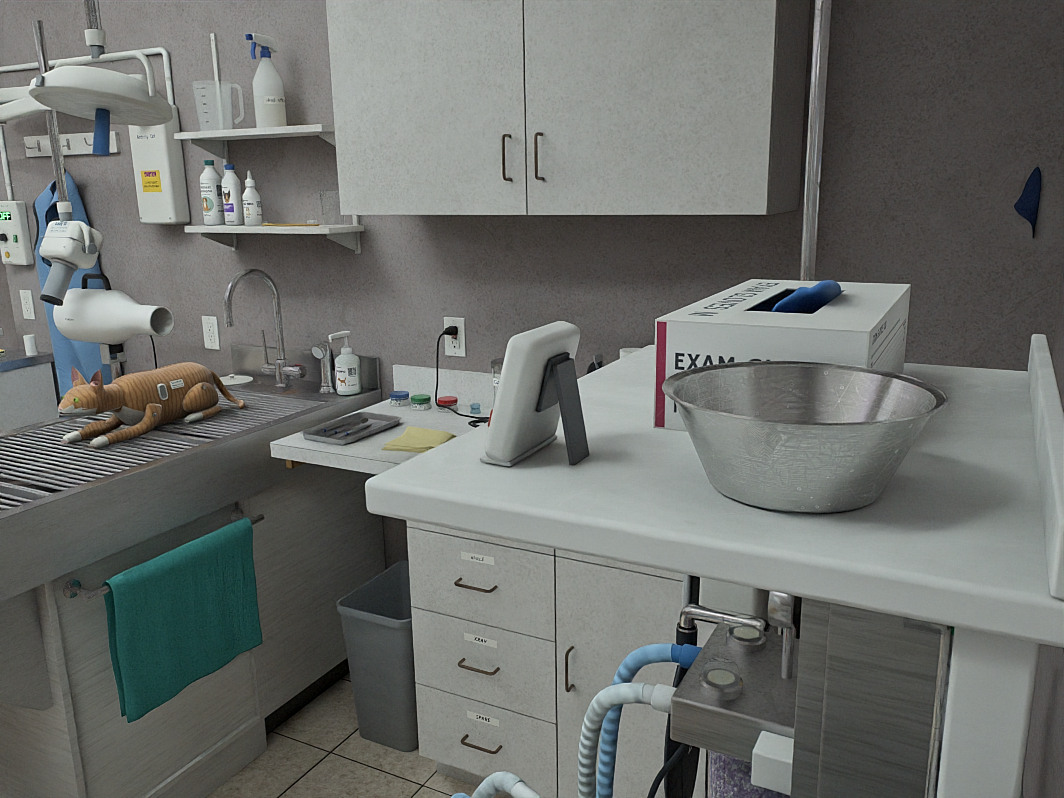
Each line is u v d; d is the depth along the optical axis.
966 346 1.939
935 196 1.902
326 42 2.551
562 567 1.933
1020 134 1.805
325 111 2.606
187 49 2.804
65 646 1.891
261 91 2.550
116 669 1.913
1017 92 1.792
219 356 3.045
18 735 2.007
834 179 1.989
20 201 3.335
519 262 2.413
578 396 0.500
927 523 0.398
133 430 2.238
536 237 2.372
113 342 2.827
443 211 2.130
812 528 0.395
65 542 1.831
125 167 3.055
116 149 3.034
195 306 3.046
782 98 1.793
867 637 0.684
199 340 3.074
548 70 1.925
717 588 1.224
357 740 2.501
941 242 1.916
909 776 0.693
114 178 3.093
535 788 2.110
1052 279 1.835
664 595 1.828
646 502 0.431
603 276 2.306
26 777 2.032
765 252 2.097
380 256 2.629
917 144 1.896
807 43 1.951
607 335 2.338
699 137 1.804
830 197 2.002
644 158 1.868
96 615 1.951
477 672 2.115
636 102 1.849
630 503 0.430
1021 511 0.411
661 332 0.543
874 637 0.681
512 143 2.004
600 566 1.886
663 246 2.211
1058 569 0.322
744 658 1.033
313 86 2.607
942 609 0.345
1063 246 1.813
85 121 3.098
